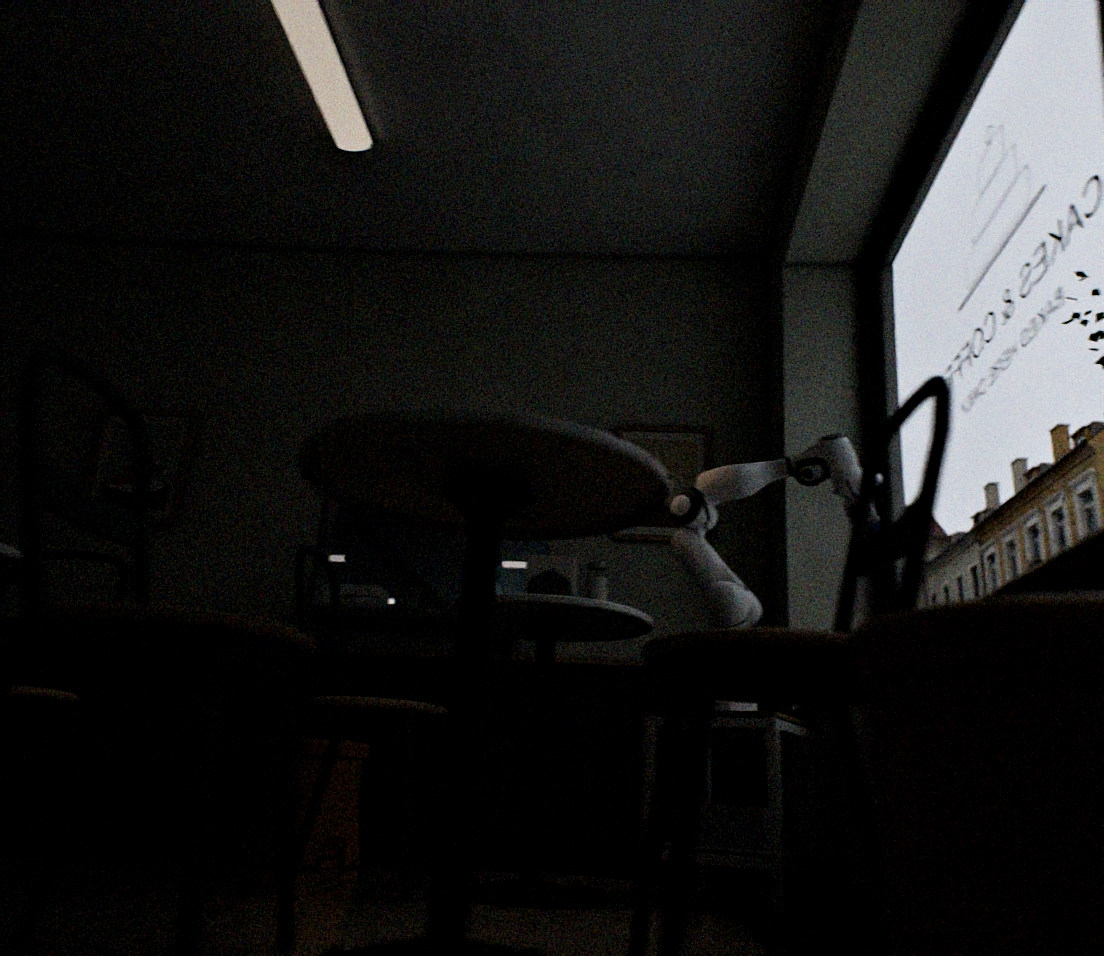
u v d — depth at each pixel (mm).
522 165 3954
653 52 3357
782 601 3698
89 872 2861
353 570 11258
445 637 3982
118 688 1602
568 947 1648
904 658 794
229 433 4347
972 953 702
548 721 2550
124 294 4611
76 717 2654
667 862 3644
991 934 696
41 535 1387
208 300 4580
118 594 2825
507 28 3295
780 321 4027
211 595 4100
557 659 3908
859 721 2420
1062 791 699
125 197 4373
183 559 4160
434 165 3990
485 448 1409
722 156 3842
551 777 3763
